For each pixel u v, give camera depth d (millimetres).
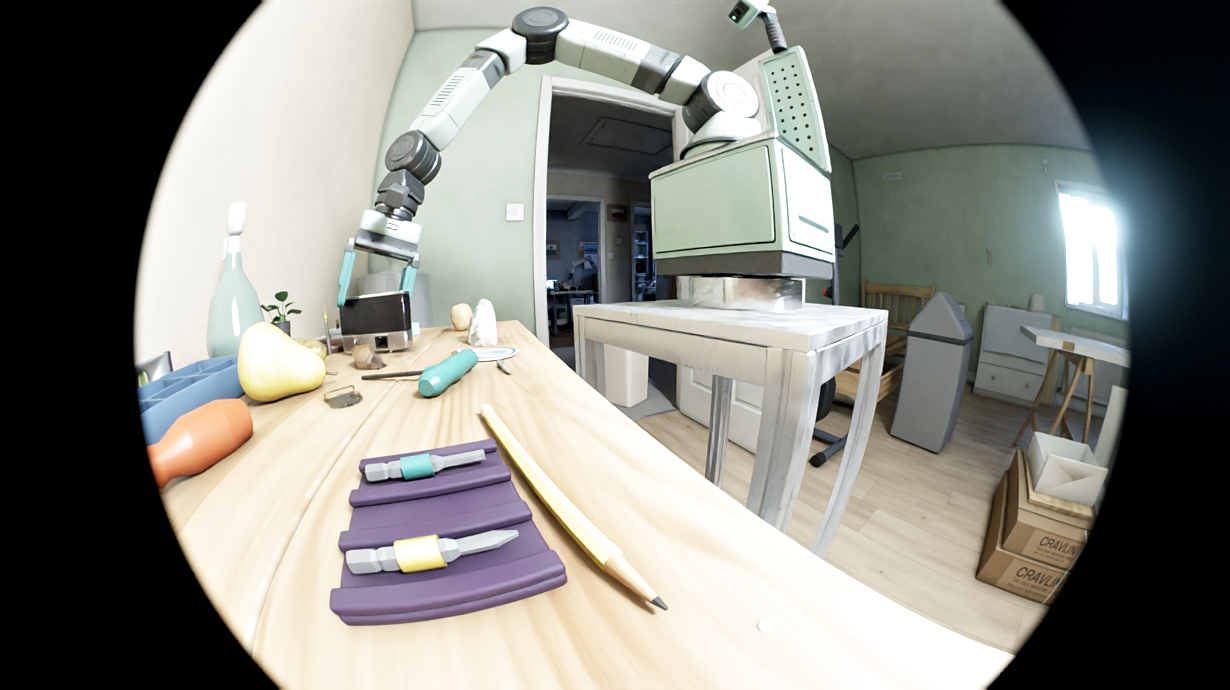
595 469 118
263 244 327
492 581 51
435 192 1191
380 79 738
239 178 181
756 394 1390
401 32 705
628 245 4368
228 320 152
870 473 1070
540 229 1450
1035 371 935
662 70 397
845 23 828
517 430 151
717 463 813
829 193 416
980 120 928
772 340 245
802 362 223
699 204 428
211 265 154
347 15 259
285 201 386
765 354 254
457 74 317
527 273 1465
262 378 113
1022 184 908
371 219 292
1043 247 858
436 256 1250
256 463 63
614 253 4292
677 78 403
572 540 78
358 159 797
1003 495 430
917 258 2309
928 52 678
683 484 107
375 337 317
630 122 2580
